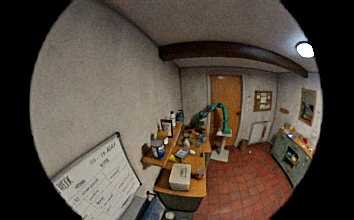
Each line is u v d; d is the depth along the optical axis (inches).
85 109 7.75
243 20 11.21
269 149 54.66
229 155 70.75
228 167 56.72
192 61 57.51
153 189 21.95
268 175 28.63
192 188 21.88
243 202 20.43
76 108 6.35
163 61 37.78
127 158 14.06
